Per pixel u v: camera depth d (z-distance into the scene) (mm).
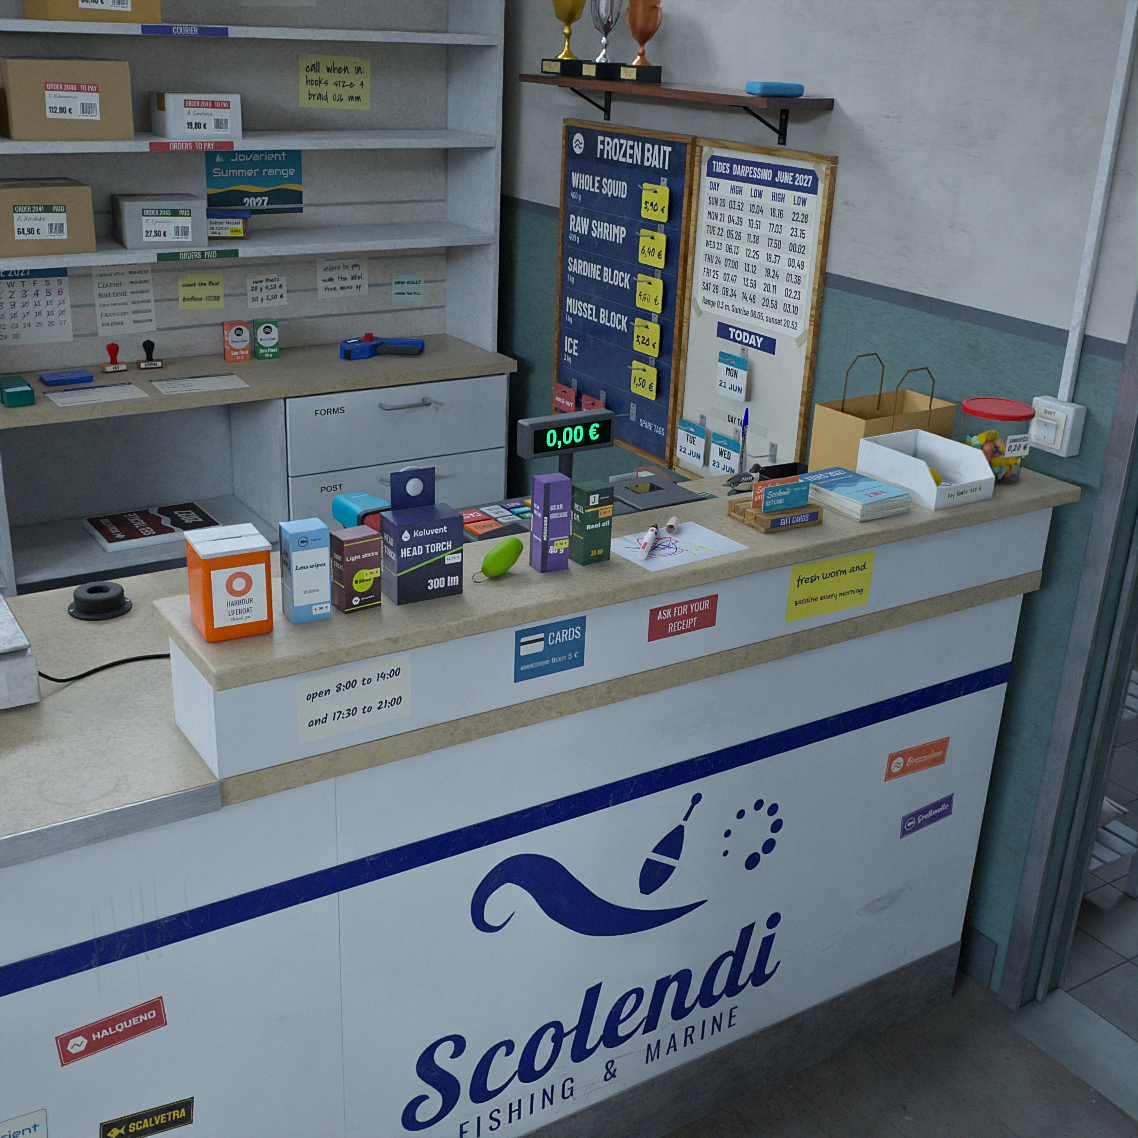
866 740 2265
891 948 2518
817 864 2307
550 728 1873
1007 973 2656
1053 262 2303
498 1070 2051
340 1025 1849
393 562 1673
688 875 2135
